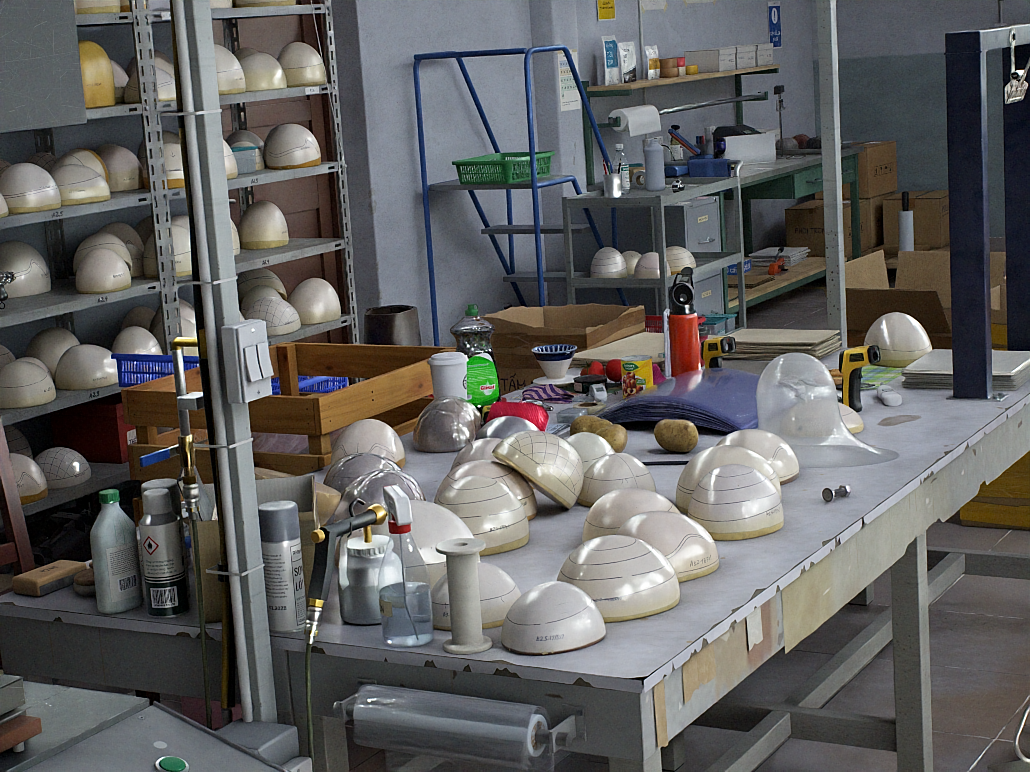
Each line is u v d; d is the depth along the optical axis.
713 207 9.197
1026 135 4.733
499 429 4.109
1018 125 4.738
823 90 5.127
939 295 7.037
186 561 3.287
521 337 6.793
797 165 10.075
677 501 3.644
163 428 6.204
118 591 3.220
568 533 3.536
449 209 8.544
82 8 5.763
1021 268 4.803
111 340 6.655
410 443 4.393
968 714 4.440
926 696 3.918
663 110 9.964
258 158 6.675
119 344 5.986
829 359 5.074
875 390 4.635
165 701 4.892
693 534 3.211
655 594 3.019
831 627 5.117
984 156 4.350
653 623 2.983
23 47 2.068
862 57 12.134
